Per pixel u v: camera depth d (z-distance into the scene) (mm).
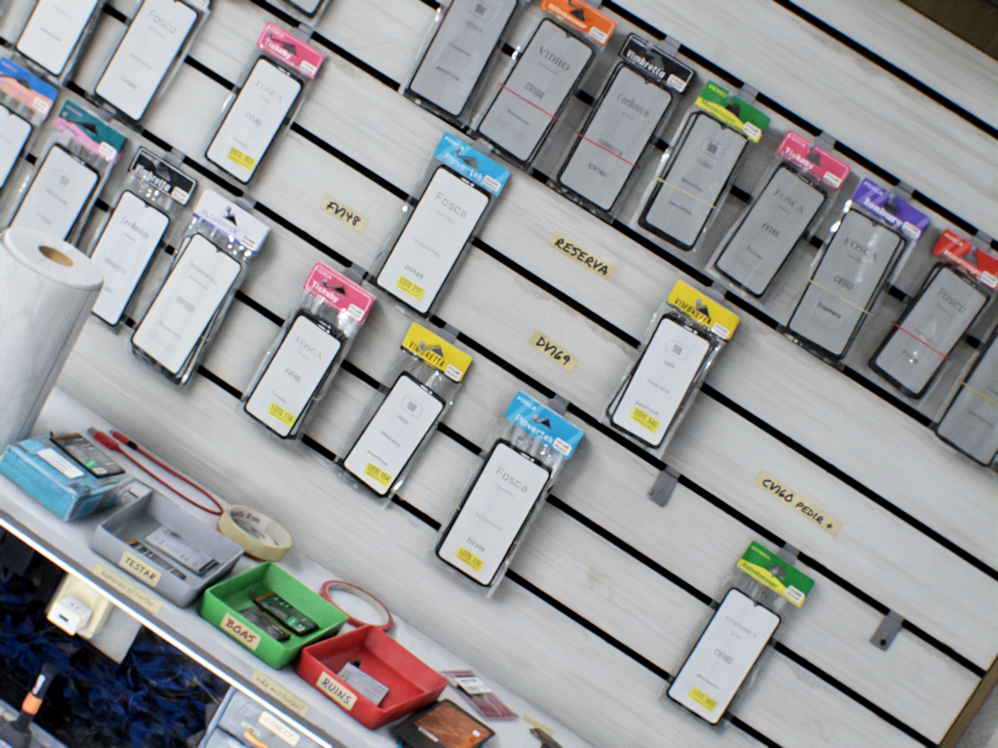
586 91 2930
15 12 3103
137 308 3123
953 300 2842
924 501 2903
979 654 2914
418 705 2878
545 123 2921
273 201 3053
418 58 2976
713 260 2923
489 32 2936
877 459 2909
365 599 3085
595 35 2889
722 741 3014
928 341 2857
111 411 3155
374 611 3074
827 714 2974
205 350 3108
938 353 2856
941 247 2836
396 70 2986
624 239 2946
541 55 2910
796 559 2952
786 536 2953
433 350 3027
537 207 2968
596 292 2966
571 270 2969
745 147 2862
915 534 2912
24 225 3121
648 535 2997
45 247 2904
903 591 2926
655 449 2949
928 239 2853
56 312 2855
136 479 3049
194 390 3120
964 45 2806
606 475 2998
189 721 3209
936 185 2840
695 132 2875
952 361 2868
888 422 2899
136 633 3209
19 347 2860
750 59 2873
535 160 2959
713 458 2961
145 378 3135
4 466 2868
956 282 2838
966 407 2843
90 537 2852
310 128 3026
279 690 2781
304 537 3113
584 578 3026
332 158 3024
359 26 2989
